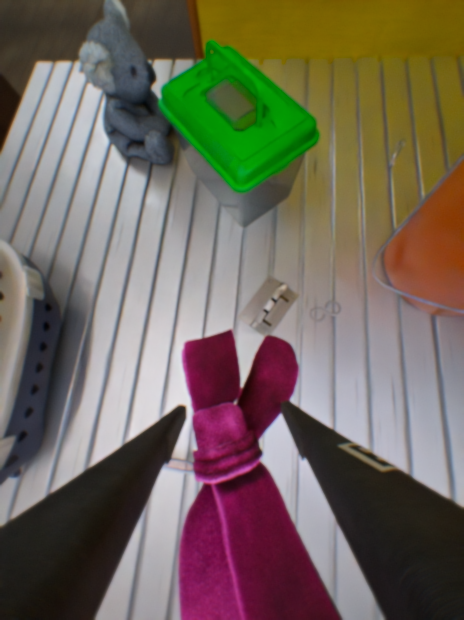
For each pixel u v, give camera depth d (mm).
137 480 56
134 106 462
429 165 469
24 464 398
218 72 352
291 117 318
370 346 394
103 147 546
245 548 66
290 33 674
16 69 2024
